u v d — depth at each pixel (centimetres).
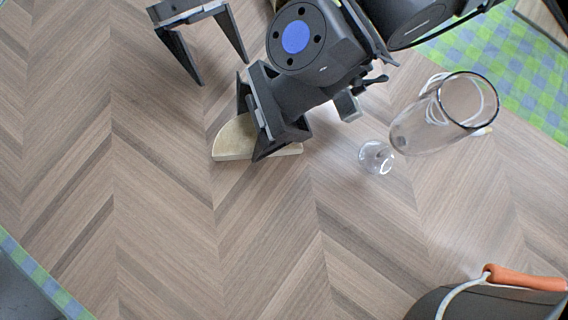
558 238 40.1
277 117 30.6
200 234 40.6
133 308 38.4
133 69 46.2
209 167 42.6
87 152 43.2
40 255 39.9
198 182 42.1
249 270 39.5
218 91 45.2
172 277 39.3
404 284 39.0
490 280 29.5
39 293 120.5
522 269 39.3
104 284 39.1
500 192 41.6
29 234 40.6
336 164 42.6
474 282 28.2
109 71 46.1
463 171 42.3
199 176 42.3
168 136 43.7
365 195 41.6
